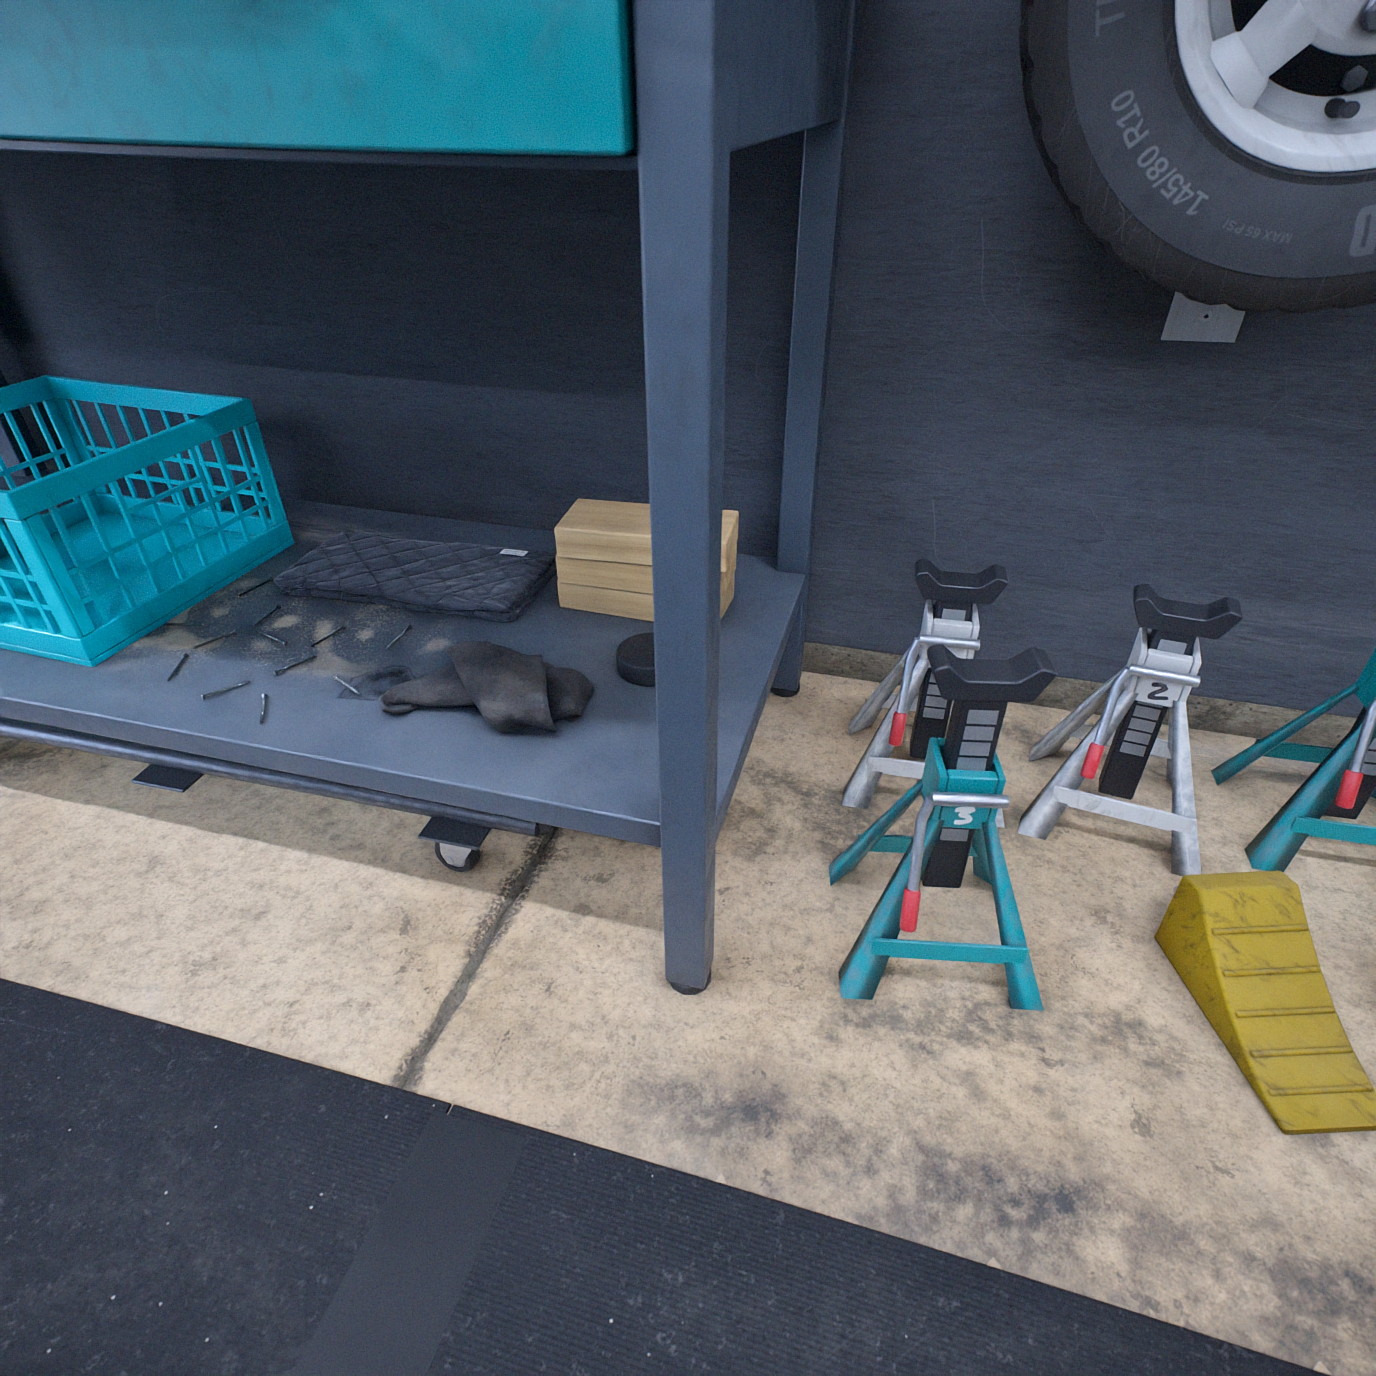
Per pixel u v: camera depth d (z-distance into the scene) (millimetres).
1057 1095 750
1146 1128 728
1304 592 1036
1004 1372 590
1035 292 939
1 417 1366
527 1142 716
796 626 1168
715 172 443
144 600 1002
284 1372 595
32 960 878
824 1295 626
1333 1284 637
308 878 962
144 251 1214
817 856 981
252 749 842
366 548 1145
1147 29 639
